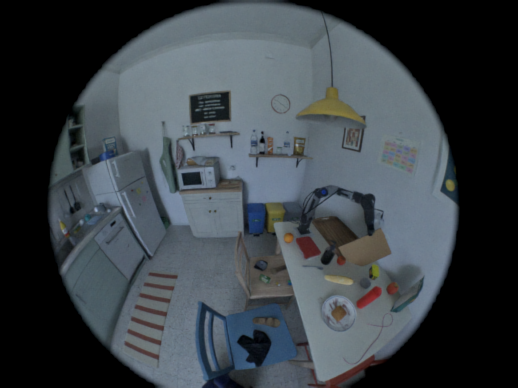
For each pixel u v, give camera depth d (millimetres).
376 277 518
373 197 481
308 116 535
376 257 555
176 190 1875
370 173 742
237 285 1285
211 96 1262
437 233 232
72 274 289
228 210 1669
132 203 1188
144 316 784
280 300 1124
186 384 313
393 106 394
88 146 730
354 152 877
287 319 941
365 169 787
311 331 382
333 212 1251
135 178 1231
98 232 706
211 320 503
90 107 531
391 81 304
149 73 913
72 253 355
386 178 604
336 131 1054
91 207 887
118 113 1089
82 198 740
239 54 996
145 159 1558
